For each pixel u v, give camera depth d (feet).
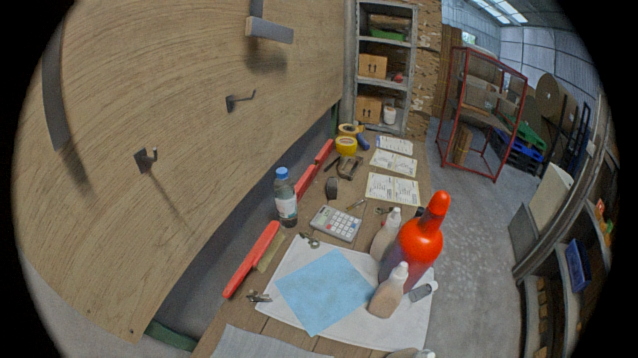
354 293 1.652
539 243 2.769
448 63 9.914
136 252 0.683
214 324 1.366
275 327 1.413
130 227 0.649
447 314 3.388
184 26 0.604
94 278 0.409
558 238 2.035
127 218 0.630
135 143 0.617
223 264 1.901
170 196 0.882
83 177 0.379
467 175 7.400
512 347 1.945
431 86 5.515
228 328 1.357
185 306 1.373
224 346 1.206
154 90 0.627
